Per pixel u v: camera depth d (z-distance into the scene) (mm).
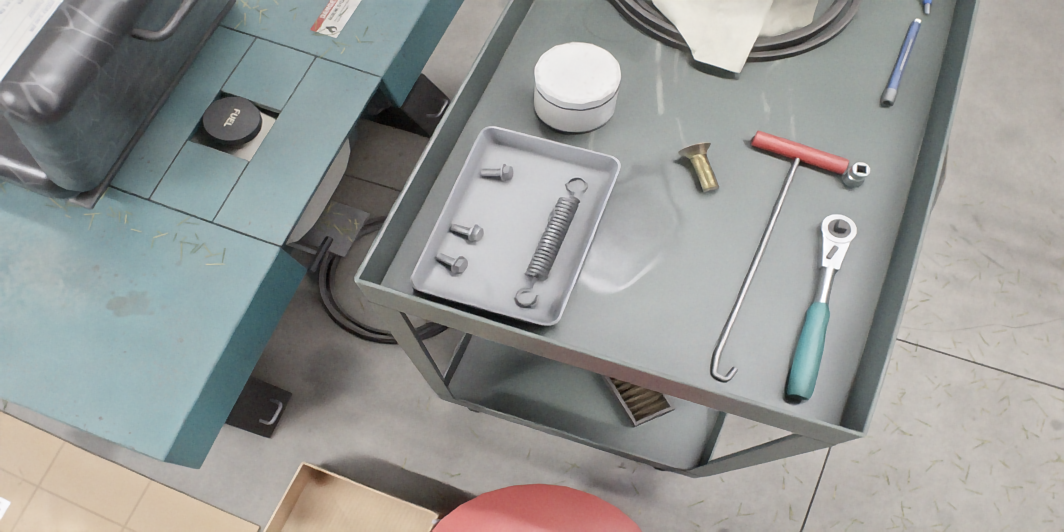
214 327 1039
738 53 837
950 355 1547
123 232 1063
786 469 1468
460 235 789
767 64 859
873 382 682
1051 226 1636
